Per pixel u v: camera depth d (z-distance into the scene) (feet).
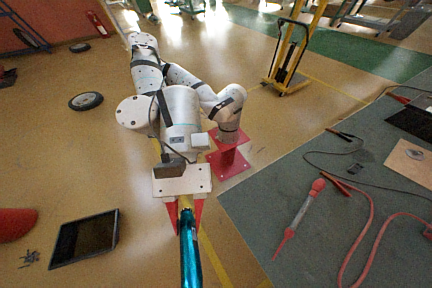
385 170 1.978
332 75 7.705
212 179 4.515
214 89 7.417
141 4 15.447
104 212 3.787
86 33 12.408
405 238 1.524
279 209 1.745
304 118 5.908
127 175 4.727
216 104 1.788
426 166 1.972
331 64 8.396
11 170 5.040
